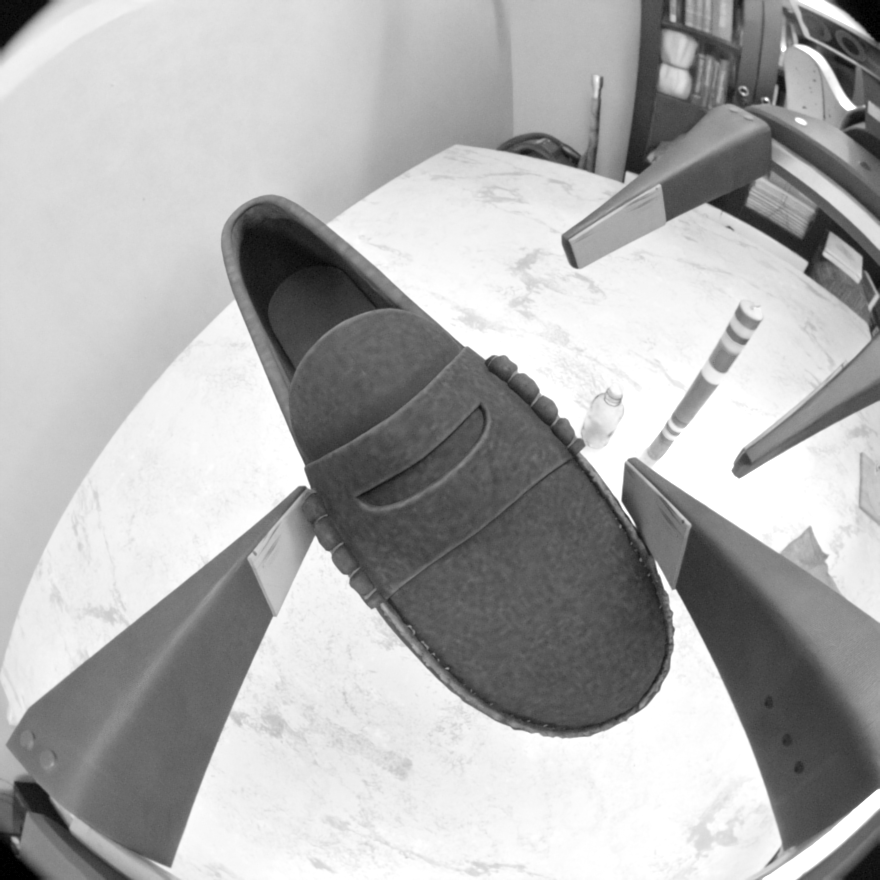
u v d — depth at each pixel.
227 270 0.137
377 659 0.372
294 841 0.258
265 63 0.489
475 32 0.833
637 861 0.209
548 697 0.090
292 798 0.290
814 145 0.064
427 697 0.349
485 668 0.096
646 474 0.103
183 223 0.607
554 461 0.104
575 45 0.874
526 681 0.092
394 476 0.095
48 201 0.313
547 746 0.310
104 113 0.298
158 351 0.713
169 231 0.589
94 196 0.397
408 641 0.100
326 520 0.105
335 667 0.369
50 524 0.571
